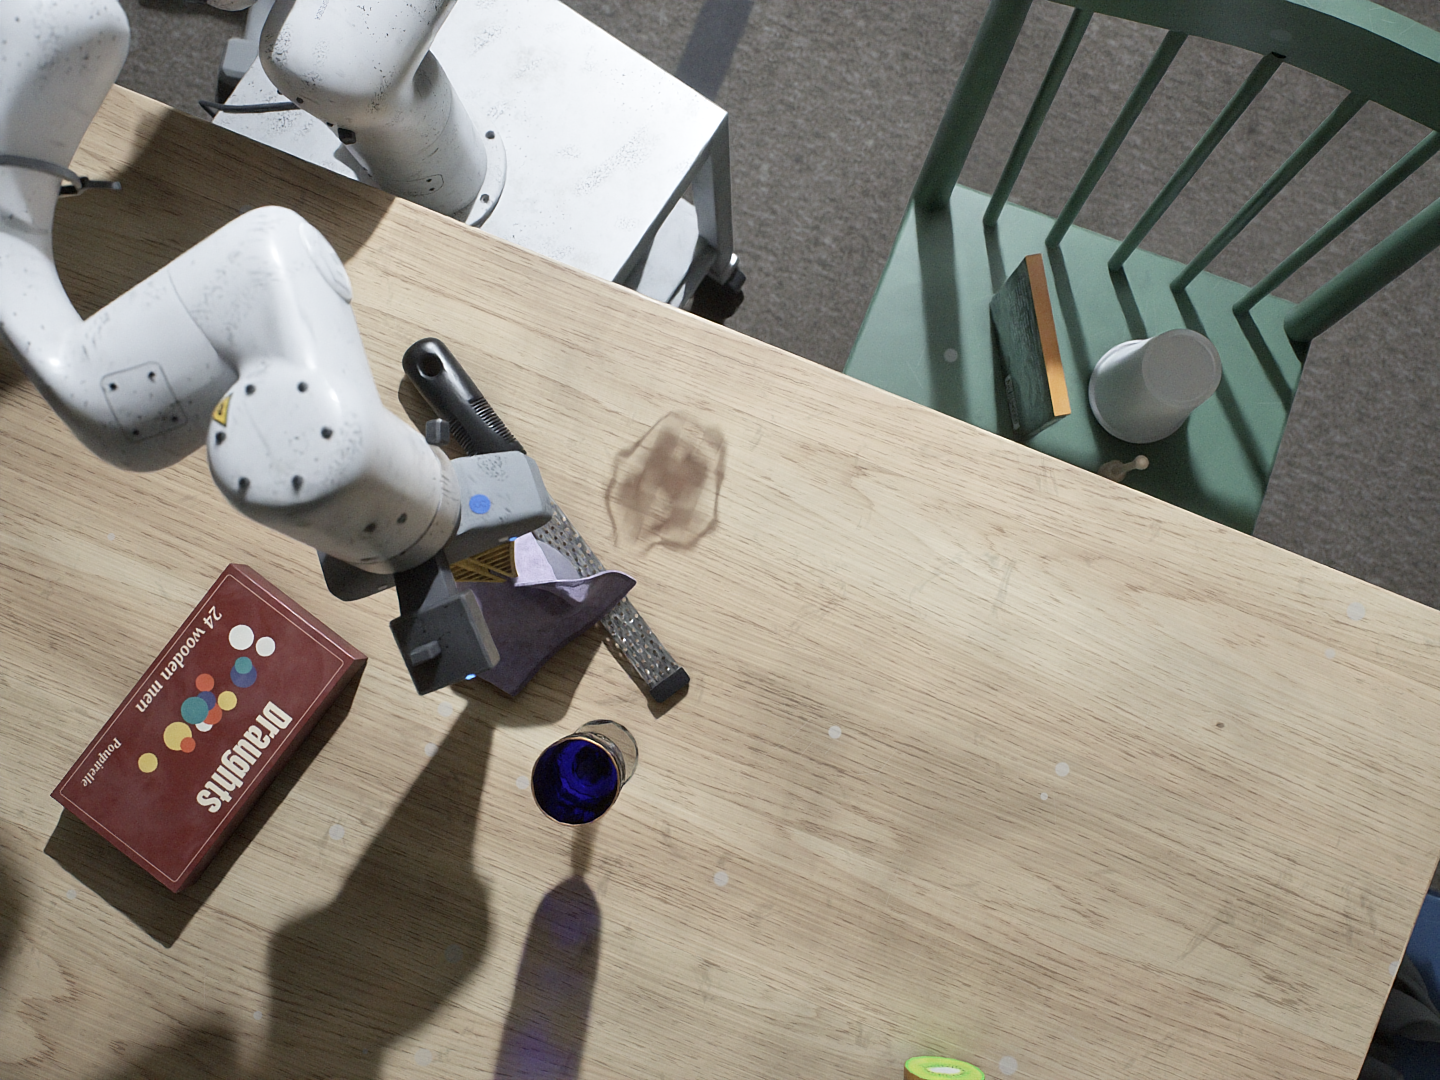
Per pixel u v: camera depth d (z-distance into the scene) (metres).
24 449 0.992
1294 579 0.986
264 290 0.605
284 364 0.601
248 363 0.610
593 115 1.197
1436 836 0.977
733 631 0.985
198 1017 0.972
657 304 0.997
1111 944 0.974
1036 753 0.980
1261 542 0.988
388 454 0.620
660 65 1.779
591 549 0.979
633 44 1.781
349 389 0.602
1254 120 1.775
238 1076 0.970
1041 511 0.989
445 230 0.999
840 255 1.767
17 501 0.990
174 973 0.974
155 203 1.001
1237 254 1.766
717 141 1.224
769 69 1.779
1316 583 0.986
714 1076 0.970
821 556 0.987
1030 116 1.120
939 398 1.300
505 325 0.996
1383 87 0.939
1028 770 0.980
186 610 0.986
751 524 0.989
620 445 0.992
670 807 0.979
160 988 0.973
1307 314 1.255
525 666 0.976
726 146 1.269
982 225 1.308
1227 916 0.975
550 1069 0.970
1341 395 1.757
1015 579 0.986
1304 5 0.886
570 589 0.911
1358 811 0.978
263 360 0.607
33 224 0.636
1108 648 0.984
